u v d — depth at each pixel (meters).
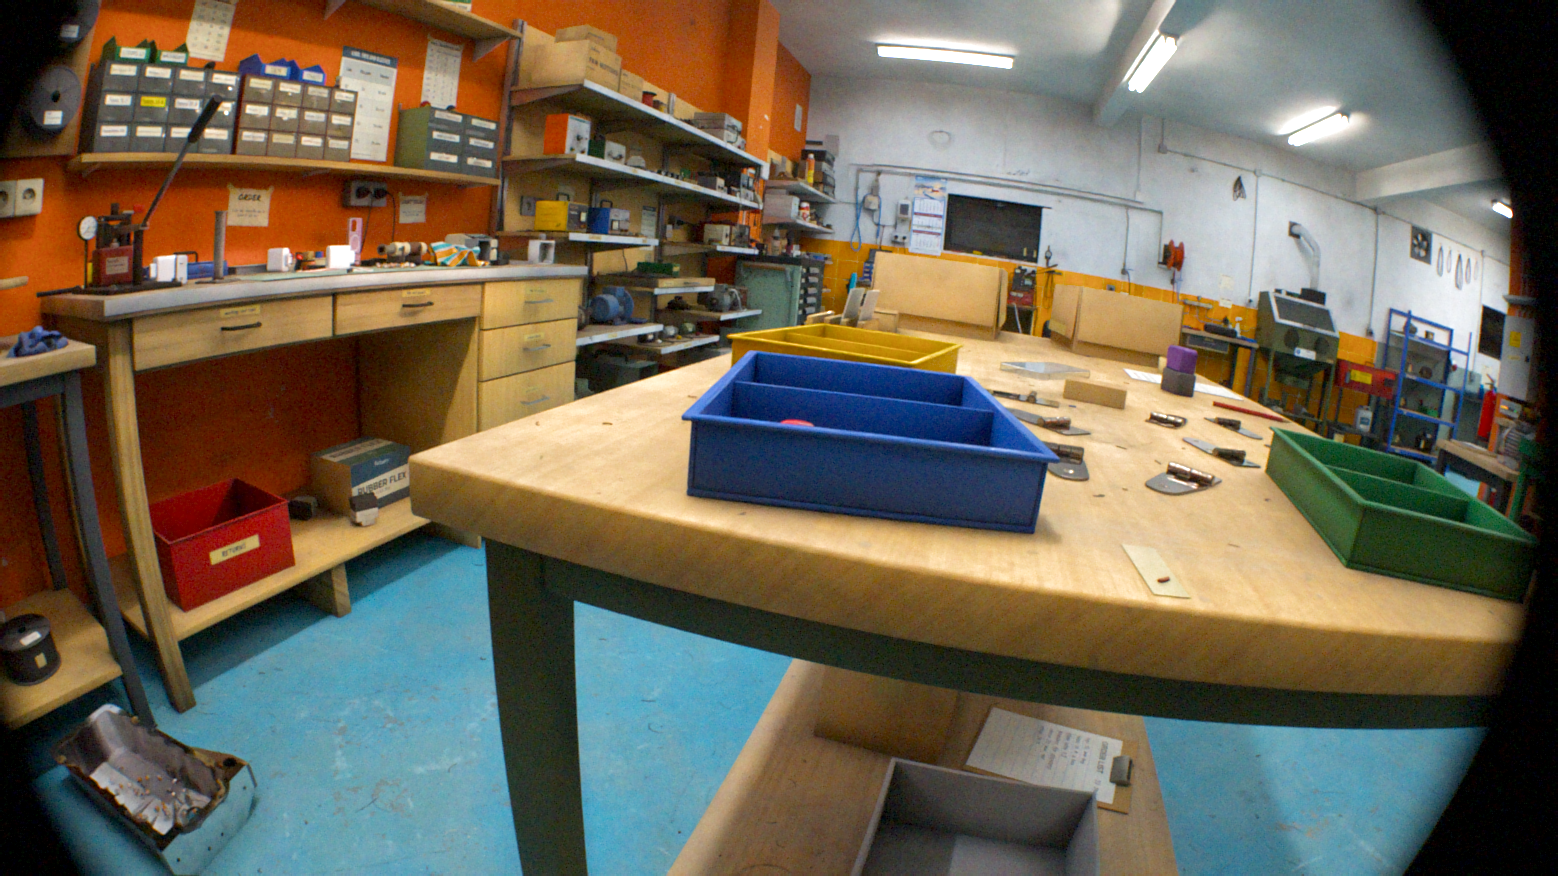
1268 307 5.645
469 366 2.041
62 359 0.775
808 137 7.169
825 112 7.054
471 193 2.630
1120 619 0.260
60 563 1.088
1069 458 0.476
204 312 1.093
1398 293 5.278
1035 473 0.321
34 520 1.054
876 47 5.604
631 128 3.349
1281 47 3.254
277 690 1.274
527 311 2.215
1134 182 6.194
